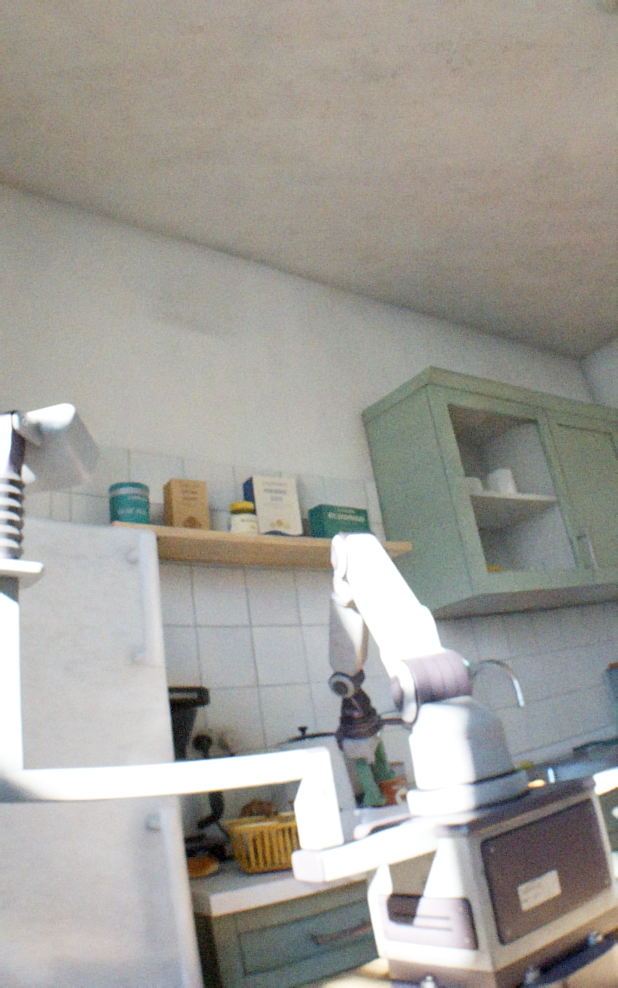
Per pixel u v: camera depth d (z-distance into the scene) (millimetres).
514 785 618
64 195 2082
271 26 1740
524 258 2727
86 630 891
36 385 1735
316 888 860
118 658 894
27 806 705
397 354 2688
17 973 570
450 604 1889
